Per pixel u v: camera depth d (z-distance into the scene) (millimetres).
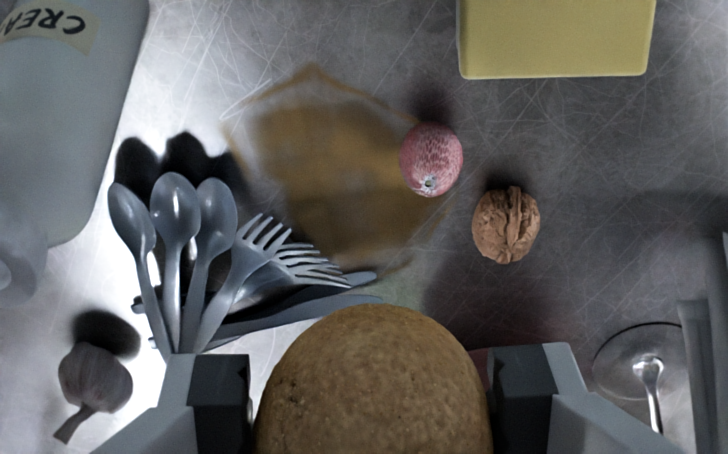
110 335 681
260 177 571
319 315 637
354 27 497
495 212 550
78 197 394
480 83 518
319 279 613
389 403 144
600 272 615
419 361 149
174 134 551
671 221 582
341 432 143
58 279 642
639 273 615
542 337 662
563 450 152
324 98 529
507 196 556
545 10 446
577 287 626
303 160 559
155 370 706
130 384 684
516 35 457
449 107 530
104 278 639
